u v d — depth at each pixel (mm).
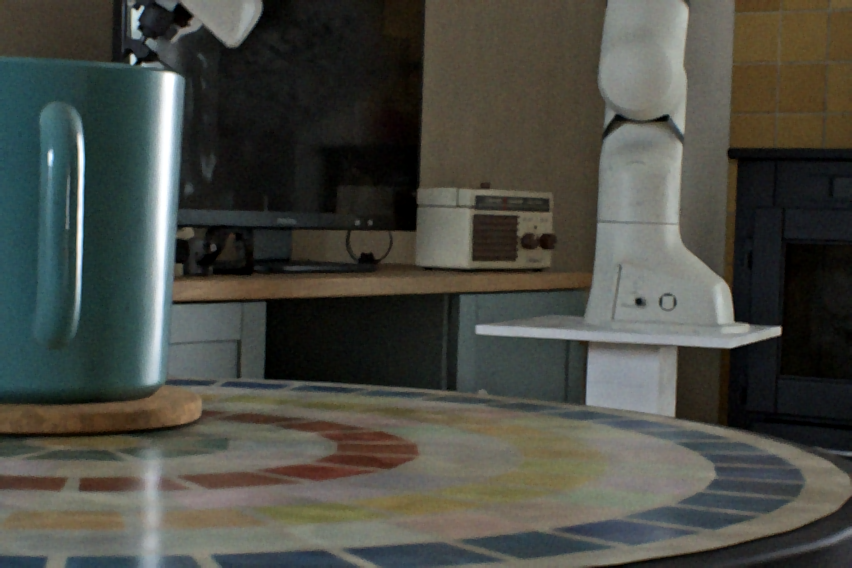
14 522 365
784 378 3527
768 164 3561
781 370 3534
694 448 519
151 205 524
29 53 2678
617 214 2513
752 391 3558
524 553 349
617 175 2511
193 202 2651
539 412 602
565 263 4020
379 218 3037
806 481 459
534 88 3870
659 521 391
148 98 518
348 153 2956
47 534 353
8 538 348
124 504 391
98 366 514
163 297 534
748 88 4124
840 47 4007
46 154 473
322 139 2897
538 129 3893
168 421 522
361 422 557
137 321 523
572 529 377
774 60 4089
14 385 506
